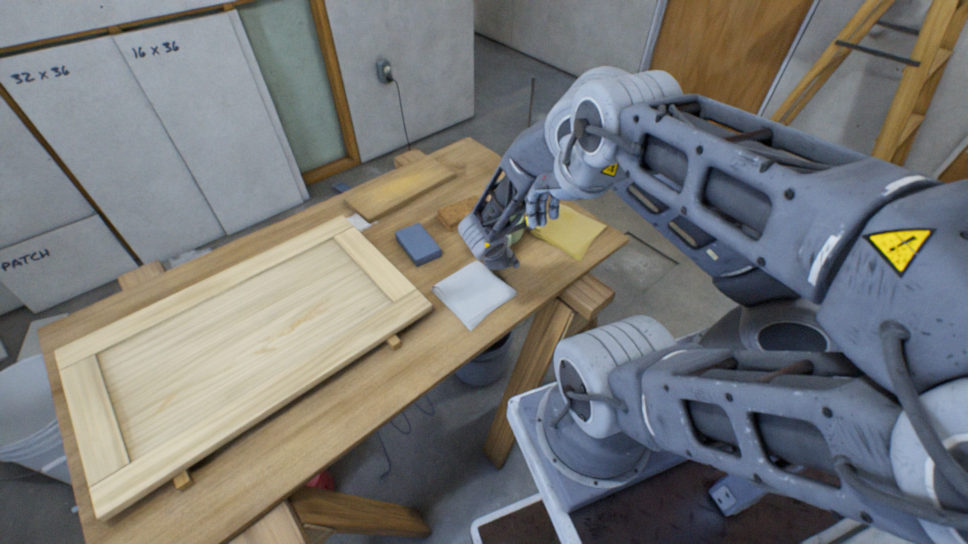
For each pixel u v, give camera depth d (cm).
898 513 20.6
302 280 96.7
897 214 18.5
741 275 53.6
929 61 165.5
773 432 27.8
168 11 165.5
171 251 207.6
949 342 17.3
